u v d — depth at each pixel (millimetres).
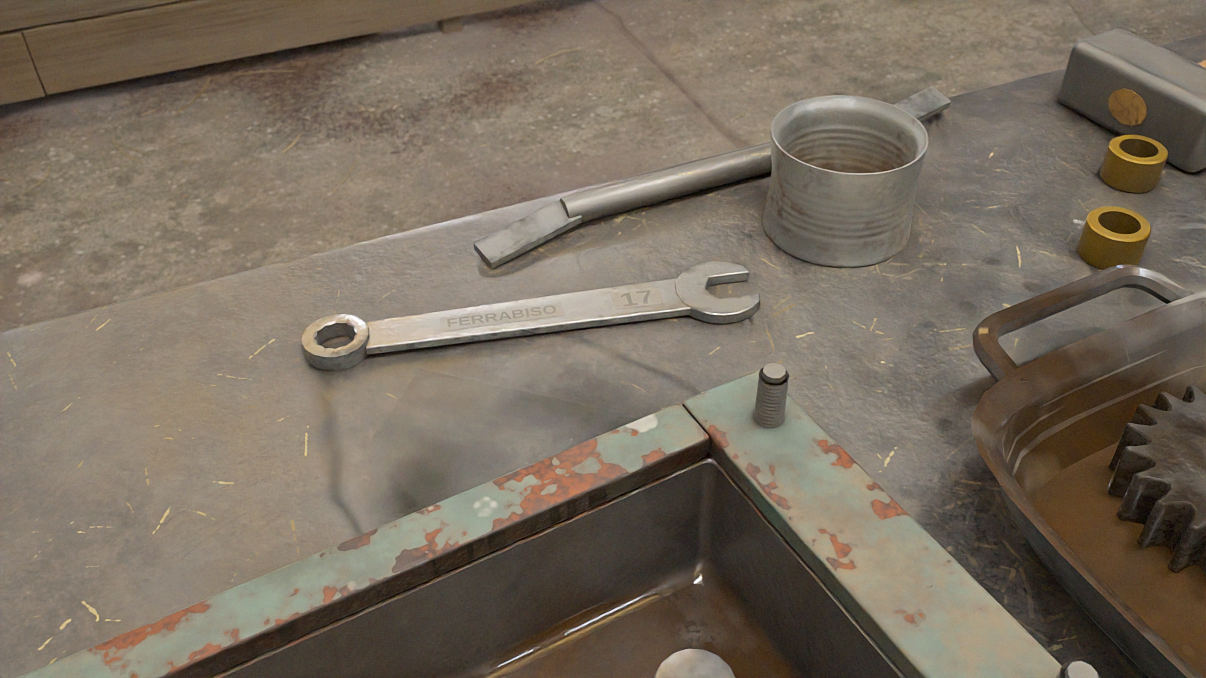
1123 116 627
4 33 2277
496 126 2342
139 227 2071
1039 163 618
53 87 2368
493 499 336
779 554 341
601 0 2826
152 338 511
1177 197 590
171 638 299
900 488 436
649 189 579
